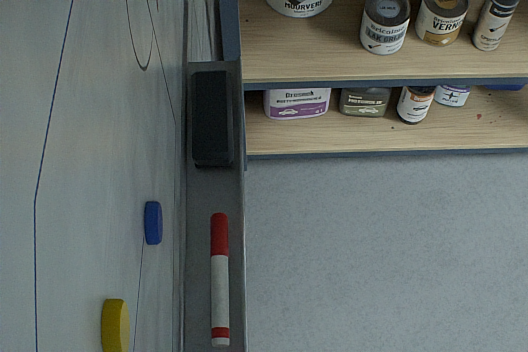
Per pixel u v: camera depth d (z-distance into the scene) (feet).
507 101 6.677
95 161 1.170
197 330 2.326
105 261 1.222
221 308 2.298
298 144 6.517
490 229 6.608
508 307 6.325
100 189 1.202
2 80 0.735
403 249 6.542
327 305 6.351
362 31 5.384
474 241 6.565
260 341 6.233
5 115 0.743
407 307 6.337
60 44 0.967
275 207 6.708
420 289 6.398
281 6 5.512
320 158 6.895
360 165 6.865
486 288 6.394
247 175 6.833
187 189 2.515
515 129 6.564
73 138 1.029
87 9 1.131
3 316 0.716
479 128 6.569
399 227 6.624
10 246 0.747
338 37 5.514
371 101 6.332
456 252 6.527
